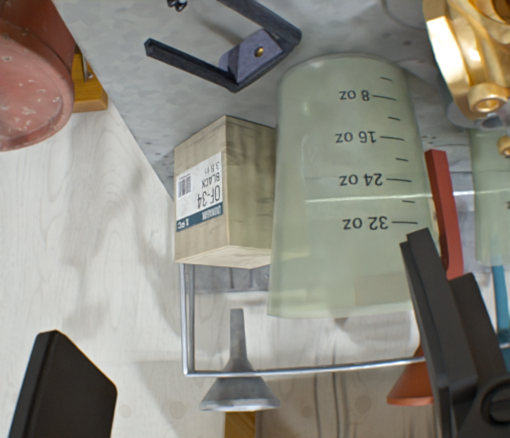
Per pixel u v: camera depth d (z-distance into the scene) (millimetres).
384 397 641
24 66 516
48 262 738
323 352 668
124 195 756
